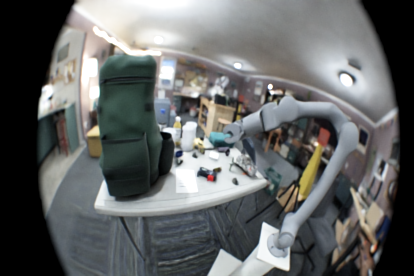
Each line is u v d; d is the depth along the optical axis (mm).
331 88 1599
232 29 1826
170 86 4589
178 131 744
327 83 1590
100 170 976
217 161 746
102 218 565
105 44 1091
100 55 1052
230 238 1018
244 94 6021
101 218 555
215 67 5159
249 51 2676
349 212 1017
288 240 259
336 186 657
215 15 1446
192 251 815
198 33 2289
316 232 610
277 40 1552
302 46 1225
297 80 2866
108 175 208
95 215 515
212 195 489
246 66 4214
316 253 747
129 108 266
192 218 1117
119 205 269
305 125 2685
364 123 823
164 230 886
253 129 376
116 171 226
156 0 875
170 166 492
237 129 423
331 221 1178
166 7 1139
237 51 2981
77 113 745
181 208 397
